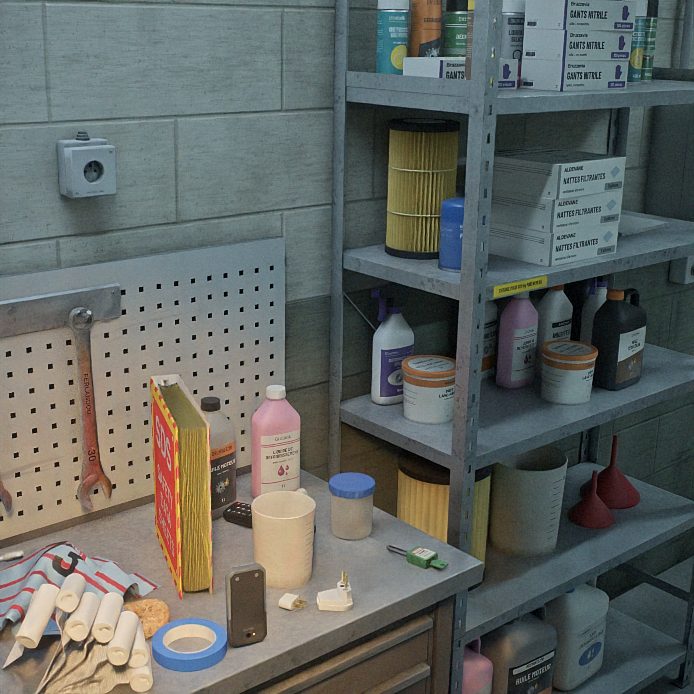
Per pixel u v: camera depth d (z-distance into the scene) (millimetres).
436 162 2181
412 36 2226
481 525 2395
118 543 1957
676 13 2921
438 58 2109
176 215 2027
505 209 2254
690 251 2470
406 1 2141
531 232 2210
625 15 2203
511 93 2052
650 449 3375
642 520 2763
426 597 1832
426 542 1984
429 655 1951
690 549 3714
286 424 2089
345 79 2167
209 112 2021
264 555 1800
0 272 1823
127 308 1979
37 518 1958
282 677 1710
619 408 2429
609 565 2564
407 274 2133
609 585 3408
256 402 2236
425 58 2093
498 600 2367
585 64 2171
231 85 2038
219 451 2021
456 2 2252
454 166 2219
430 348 2584
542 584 2438
